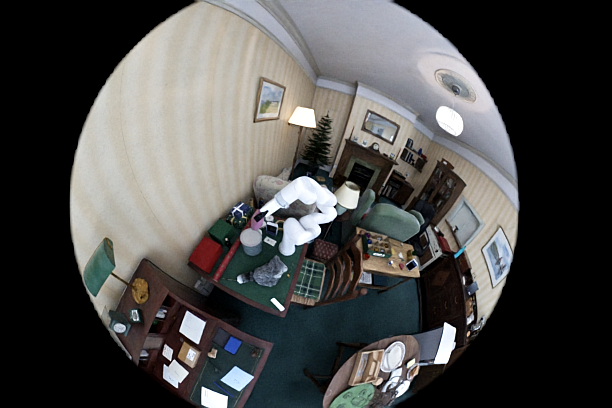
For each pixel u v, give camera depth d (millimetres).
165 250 491
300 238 689
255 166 1396
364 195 1297
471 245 590
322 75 2069
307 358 673
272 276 645
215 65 338
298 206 1251
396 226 1066
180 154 475
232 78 511
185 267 679
